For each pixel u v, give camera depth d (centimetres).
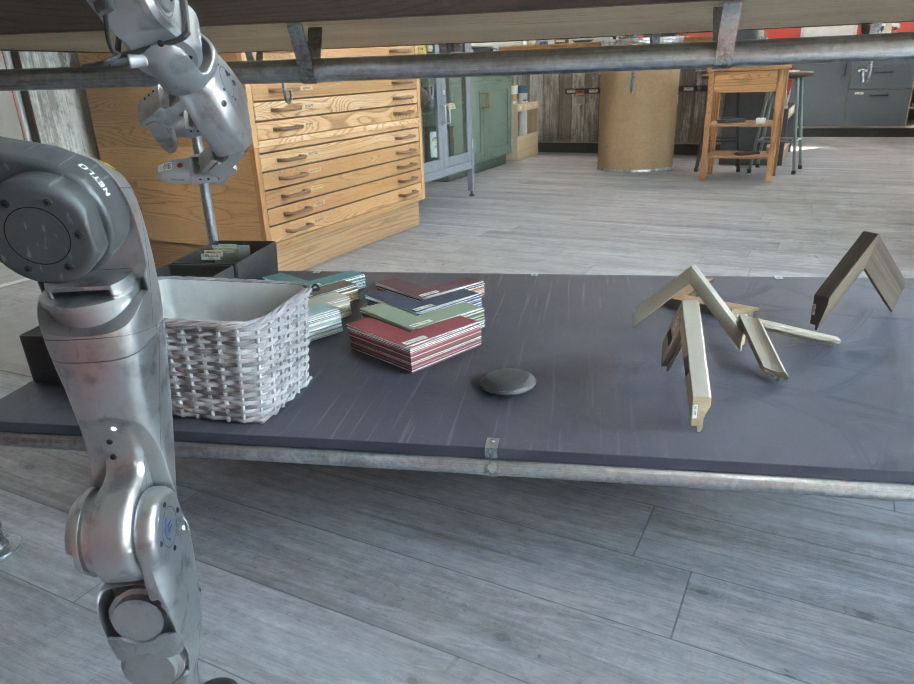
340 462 105.2
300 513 132.7
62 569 120.2
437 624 105.1
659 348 133.6
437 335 129.4
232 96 66.2
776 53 76.5
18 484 146.0
